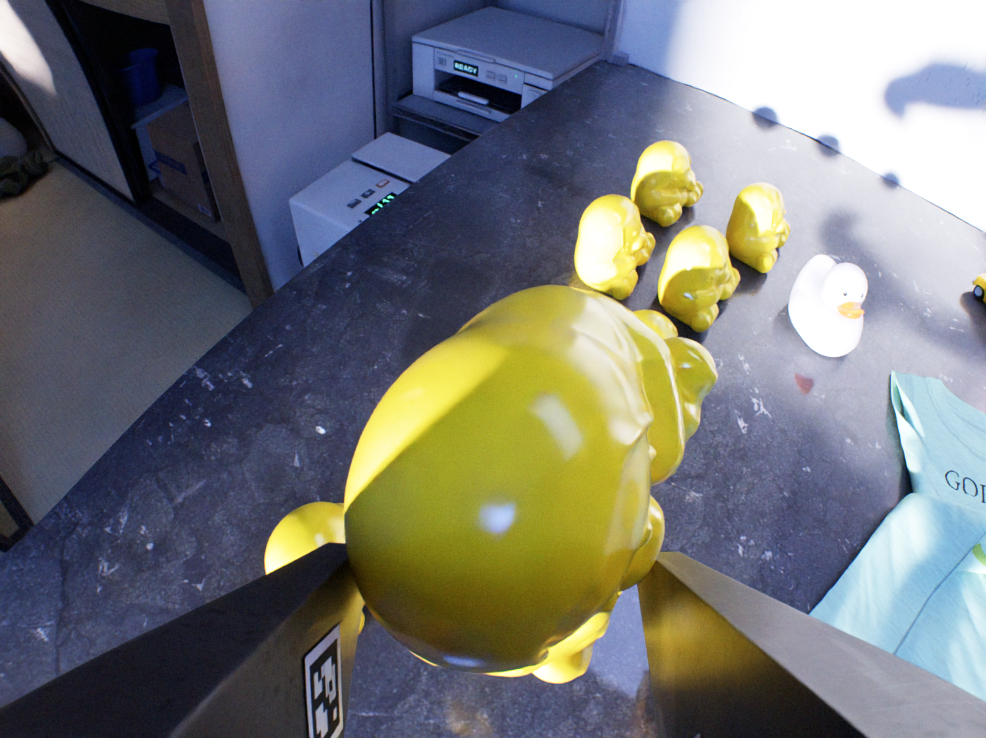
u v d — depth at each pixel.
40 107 1.739
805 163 0.667
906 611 0.313
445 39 1.213
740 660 0.060
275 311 0.449
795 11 0.605
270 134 1.087
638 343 0.104
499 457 0.072
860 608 0.317
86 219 1.673
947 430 0.413
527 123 0.654
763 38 0.659
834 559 0.344
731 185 0.607
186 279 1.503
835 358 0.457
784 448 0.398
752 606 0.071
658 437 0.105
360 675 0.289
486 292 0.474
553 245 0.516
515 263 0.498
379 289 0.470
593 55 1.224
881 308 0.505
